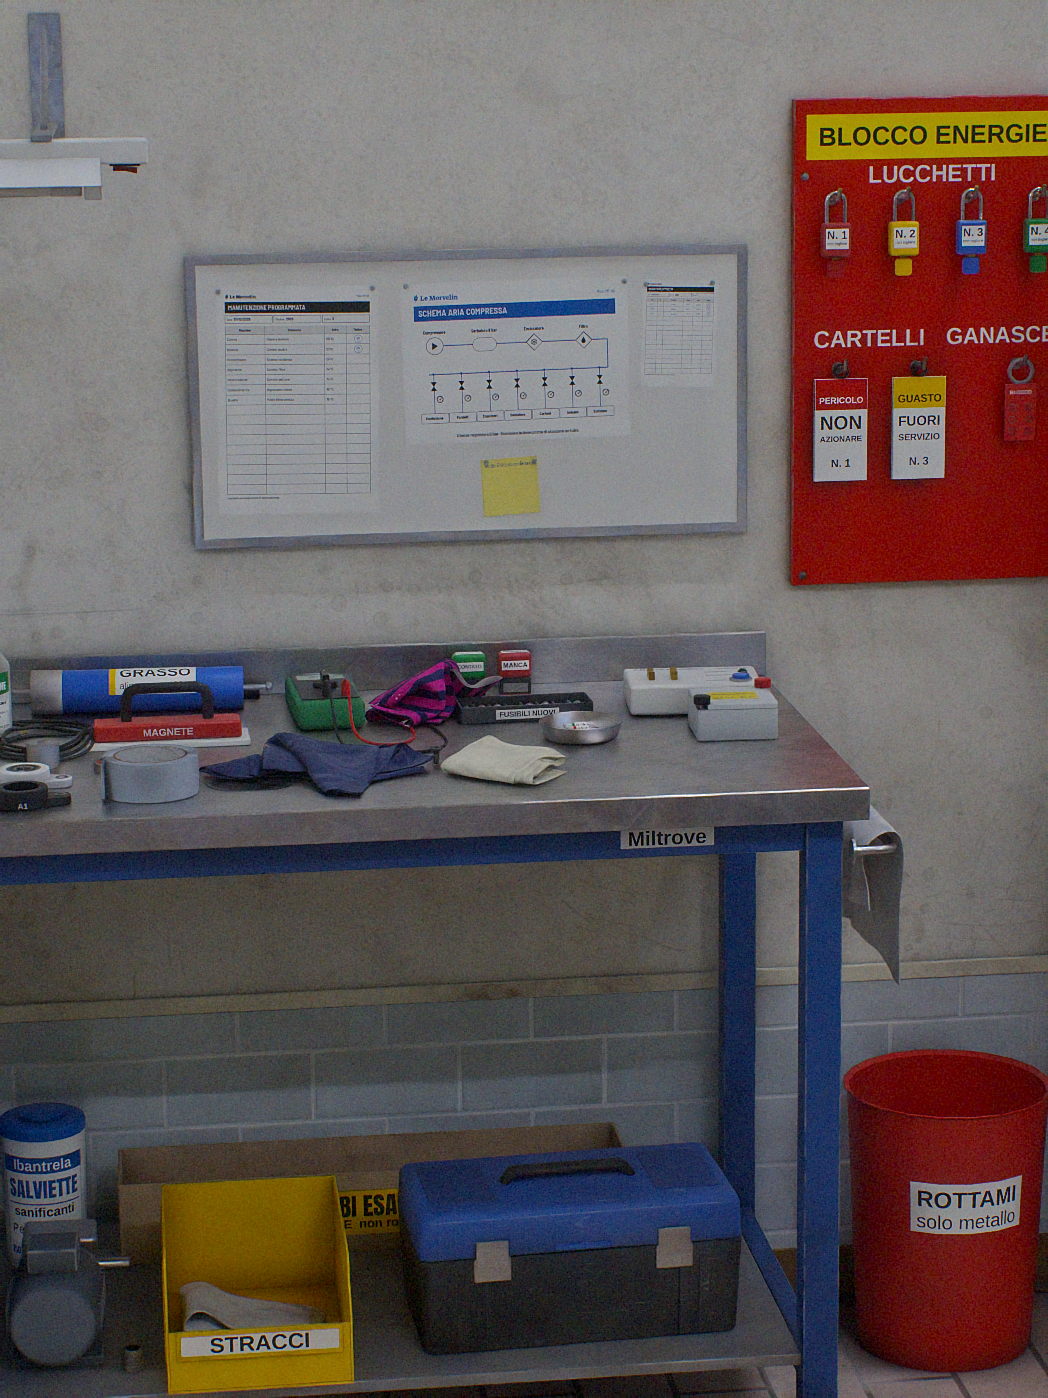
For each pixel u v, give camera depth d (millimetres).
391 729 4073
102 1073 4384
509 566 4311
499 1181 4023
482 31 4160
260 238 4180
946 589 4392
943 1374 4321
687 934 4450
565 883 4414
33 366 4179
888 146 4235
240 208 4169
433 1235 3910
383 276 4198
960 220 4236
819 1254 3911
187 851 3717
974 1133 4236
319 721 4062
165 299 4182
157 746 3799
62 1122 4196
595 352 4252
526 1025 4443
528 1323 3958
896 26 4223
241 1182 4117
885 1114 4269
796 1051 4500
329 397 4222
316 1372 3866
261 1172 4380
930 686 4418
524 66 4176
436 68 4162
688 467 4301
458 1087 4450
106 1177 4415
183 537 4250
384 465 4250
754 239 4259
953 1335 4311
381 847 3745
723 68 4207
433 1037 4431
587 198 4221
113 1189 4420
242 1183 4118
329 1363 3866
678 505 4310
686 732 4038
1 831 3640
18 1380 3894
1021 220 4277
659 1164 4068
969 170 4254
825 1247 3910
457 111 4177
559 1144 4424
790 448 4317
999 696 4433
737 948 4380
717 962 4464
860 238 4256
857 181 4239
